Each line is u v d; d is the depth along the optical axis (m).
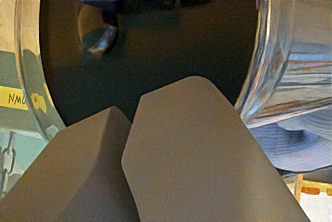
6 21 0.432
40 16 0.245
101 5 0.207
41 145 2.631
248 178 0.121
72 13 0.234
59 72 0.239
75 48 0.233
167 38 0.207
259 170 0.127
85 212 0.143
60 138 0.166
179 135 0.140
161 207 0.123
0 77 0.871
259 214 0.116
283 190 0.141
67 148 0.160
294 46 0.211
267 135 0.389
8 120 0.865
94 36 0.220
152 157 0.138
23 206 0.148
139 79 0.215
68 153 0.158
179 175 0.128
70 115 0.235
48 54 0.242
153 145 0.142
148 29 0.212
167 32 0.207
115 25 0.219
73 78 0.234
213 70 0.197
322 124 0.330
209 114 0.141
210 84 0.156
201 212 0.117
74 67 0.234
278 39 0.200
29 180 0.157
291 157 0.384
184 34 0.203
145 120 0.152
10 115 0.866
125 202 0.153
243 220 0.112
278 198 0.131
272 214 0.122
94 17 0.220
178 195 0.124
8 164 1.126
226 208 0.115
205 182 0.123
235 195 0.117
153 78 0.211
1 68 0.873
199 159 0.129
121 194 0.153
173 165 0.132
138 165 0.138
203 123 0.139
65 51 0.237
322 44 0.225
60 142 0.164
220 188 0.119
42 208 0.143
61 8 0.238
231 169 0.123
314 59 0.224
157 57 0.210
